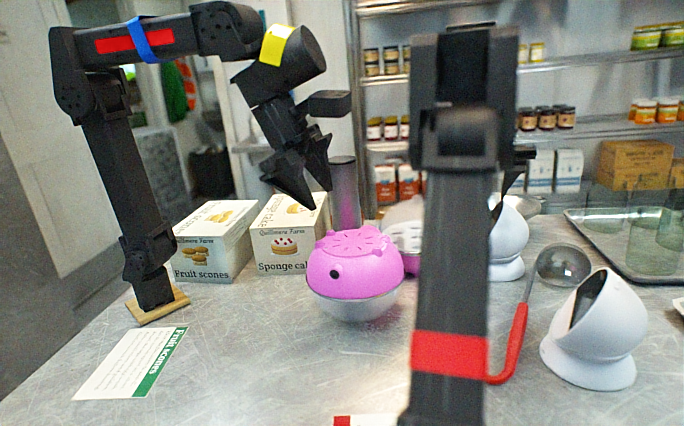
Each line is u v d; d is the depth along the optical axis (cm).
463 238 30.1
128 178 61.9
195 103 443.1
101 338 65.7
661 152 192.7
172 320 68.6
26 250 162.8
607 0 198.5
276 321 65.6
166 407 50.9
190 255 77.7
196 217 85.0
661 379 47.9
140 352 61.2
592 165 228.5
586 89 214.4
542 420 44.1
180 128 410.9
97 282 263.6
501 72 31.0
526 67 214.5
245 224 84.8
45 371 59.6
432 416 27.1
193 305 72.4
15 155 211.6
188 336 64.1
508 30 30.8
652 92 210.6
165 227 68.4
